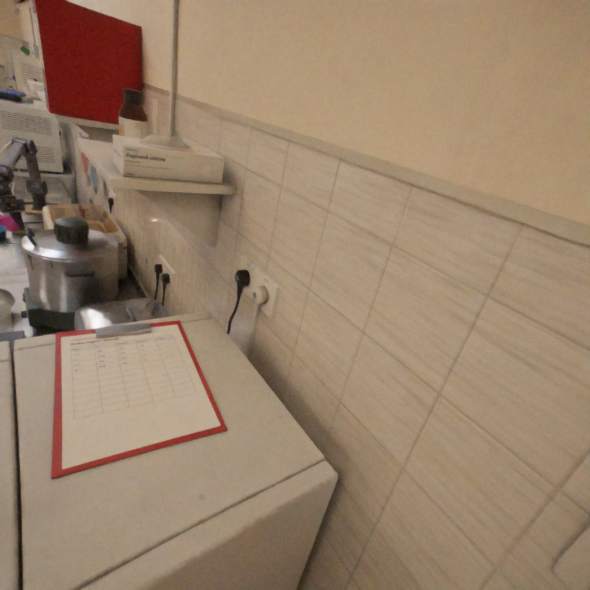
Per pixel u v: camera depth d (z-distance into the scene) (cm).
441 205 45.3
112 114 132.3
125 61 127.4
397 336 53.2
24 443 49.7
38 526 41.7
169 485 48.6
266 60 71.1
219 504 47.7
